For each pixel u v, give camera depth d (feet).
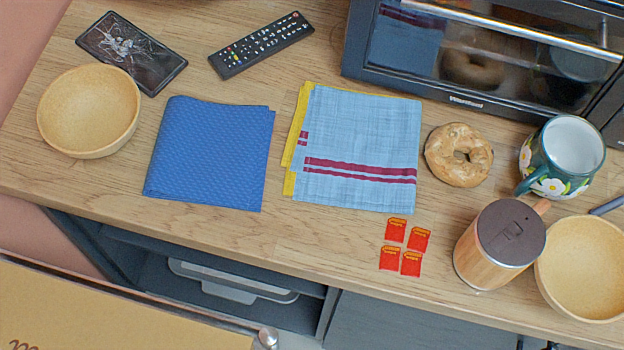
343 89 2.760
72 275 2.556
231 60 2.750
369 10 2.282
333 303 3.573
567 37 1.958
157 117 2.681
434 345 3.612
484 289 2.363
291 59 2.839
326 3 2.994
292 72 2.808
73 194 2.508
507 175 2.620
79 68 2.453
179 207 2.502
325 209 2.522
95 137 2.503
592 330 2.334
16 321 2.195
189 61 2.815
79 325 2.201
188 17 2.928
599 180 2.626
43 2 2.816
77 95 2.521
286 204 2.525
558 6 1.997
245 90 2.757
